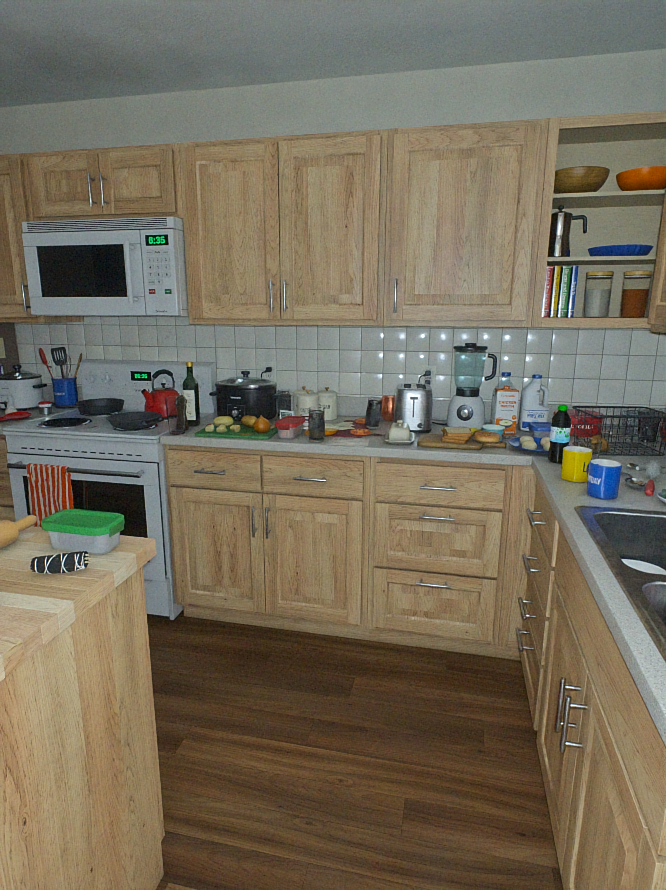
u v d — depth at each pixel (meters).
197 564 2.461
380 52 2.212
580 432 2.332
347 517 2.253
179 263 2.438
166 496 2.438
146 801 1.332
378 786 1.709
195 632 2.521
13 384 2.841
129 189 2.445
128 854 1.264
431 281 2.254
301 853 1.498
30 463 2.428
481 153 2.114
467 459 2.074
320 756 1.823
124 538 1.287
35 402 2.925
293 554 2.344
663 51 2.178
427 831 1.562
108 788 1.171
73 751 1.051
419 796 1.674
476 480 2.100
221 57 2.260
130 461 2.402
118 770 1.205
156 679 2.200
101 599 1.111
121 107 2.693
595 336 2.462
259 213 2.348
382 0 1.841
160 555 2.447
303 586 2.368
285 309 2.370
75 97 2.692
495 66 2.313
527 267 2.164
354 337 2.698
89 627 1.078
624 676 0.943
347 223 2.275
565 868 1.269
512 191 2.120
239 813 1.616
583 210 2.354
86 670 1.076
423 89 2.391
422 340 2.630
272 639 2.470
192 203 2.396
